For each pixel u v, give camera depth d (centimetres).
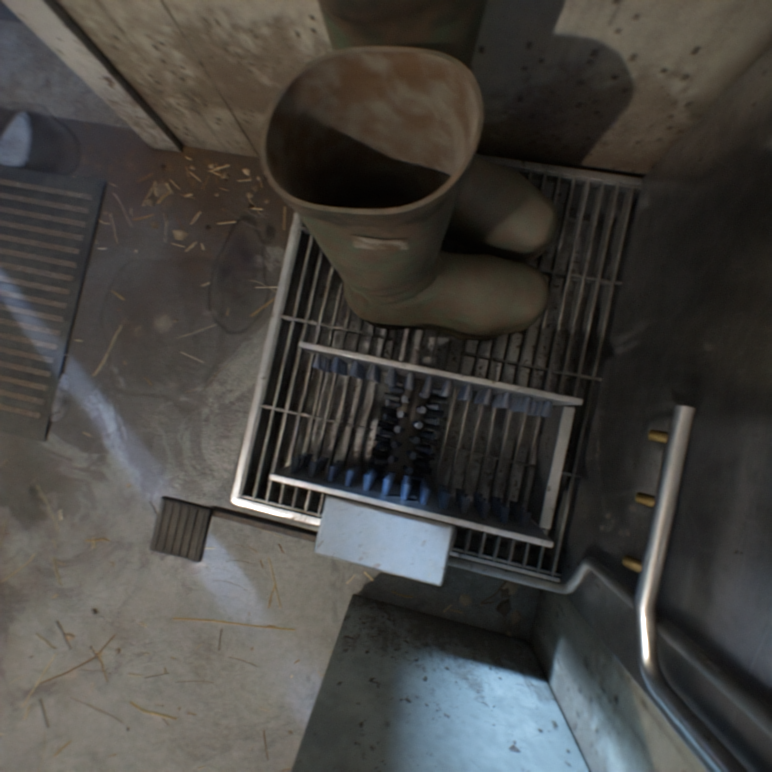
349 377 64.3
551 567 60.8
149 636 81.2
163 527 65.8
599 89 50.4
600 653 51.2
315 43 52.6
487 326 55.2
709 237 42.4
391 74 27.9
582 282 61.5
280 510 64.9
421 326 59.9
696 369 40.0
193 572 80.9
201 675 79.8
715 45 42.2
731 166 41.3
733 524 31.7
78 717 81.9
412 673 58.0
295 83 28.4
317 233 33.1
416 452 64.7
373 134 33.8
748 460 31.6
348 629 65.4
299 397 78.2
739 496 31.7
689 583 34.9
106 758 81.0
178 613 80.8
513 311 54.6
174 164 84.9
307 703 77.6
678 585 36.1
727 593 30.9
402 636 66.7
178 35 56.1
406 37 30.3
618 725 44.9
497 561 62.0
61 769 81.8
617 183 61.6
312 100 30.0
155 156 85.4
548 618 68.5
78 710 82.0
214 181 83.9
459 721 50.7
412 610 76.0
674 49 43.5
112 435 83.7
